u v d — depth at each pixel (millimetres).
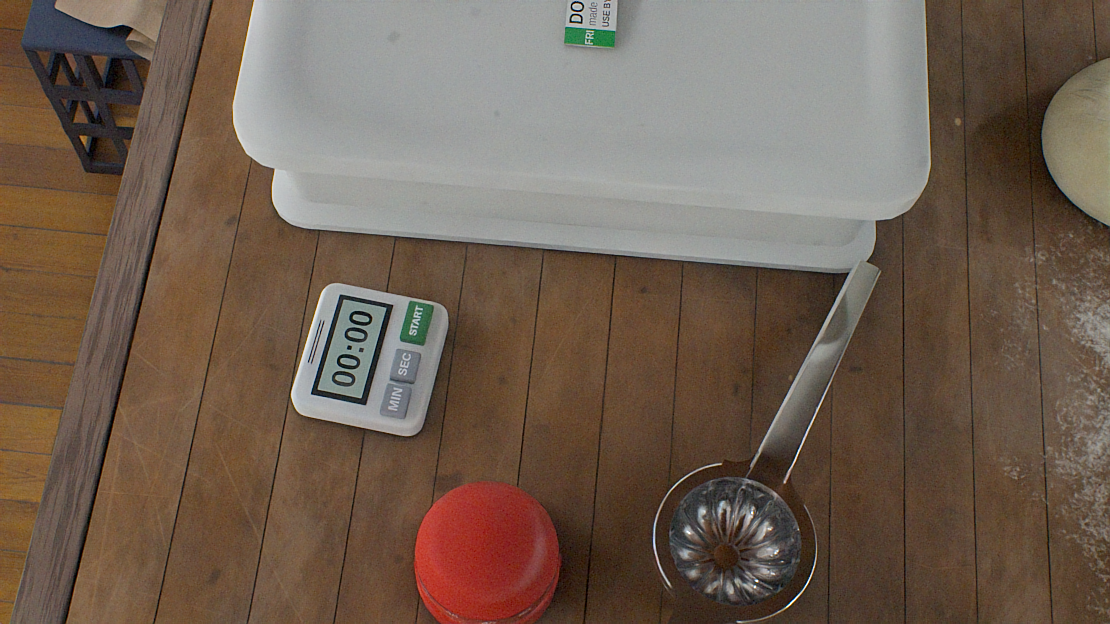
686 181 684
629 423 727
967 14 838
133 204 768
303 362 716
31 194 1788
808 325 752
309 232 765
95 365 729
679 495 671
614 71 710
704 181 684
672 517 666
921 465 722
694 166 687
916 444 727
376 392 710
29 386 1683
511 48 713
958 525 710
